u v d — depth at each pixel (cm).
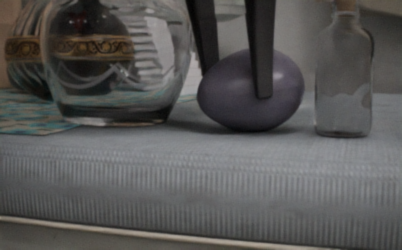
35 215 35.8
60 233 35.9
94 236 35.2
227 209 32.0
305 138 37.5
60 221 35.6
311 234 30.9
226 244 32.3
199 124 44.9
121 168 33.7
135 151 34.1
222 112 38.2
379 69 95.8
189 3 41.4
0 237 37.3
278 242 31.7
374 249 30.1
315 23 98.0
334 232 30.5
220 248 32.9
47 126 41.9
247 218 31.8
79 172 34.5
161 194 33.0
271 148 33.6
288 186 31.0
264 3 35.0
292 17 99.0
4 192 36.1
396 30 94.3
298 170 31.1
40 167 35.2
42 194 35.3
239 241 32.1
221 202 32.0
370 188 29.7
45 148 35.7
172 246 33.8
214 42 41.8
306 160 31.3
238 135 38.7
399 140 36.8
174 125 44.1
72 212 34.9
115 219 34.2
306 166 31.1
